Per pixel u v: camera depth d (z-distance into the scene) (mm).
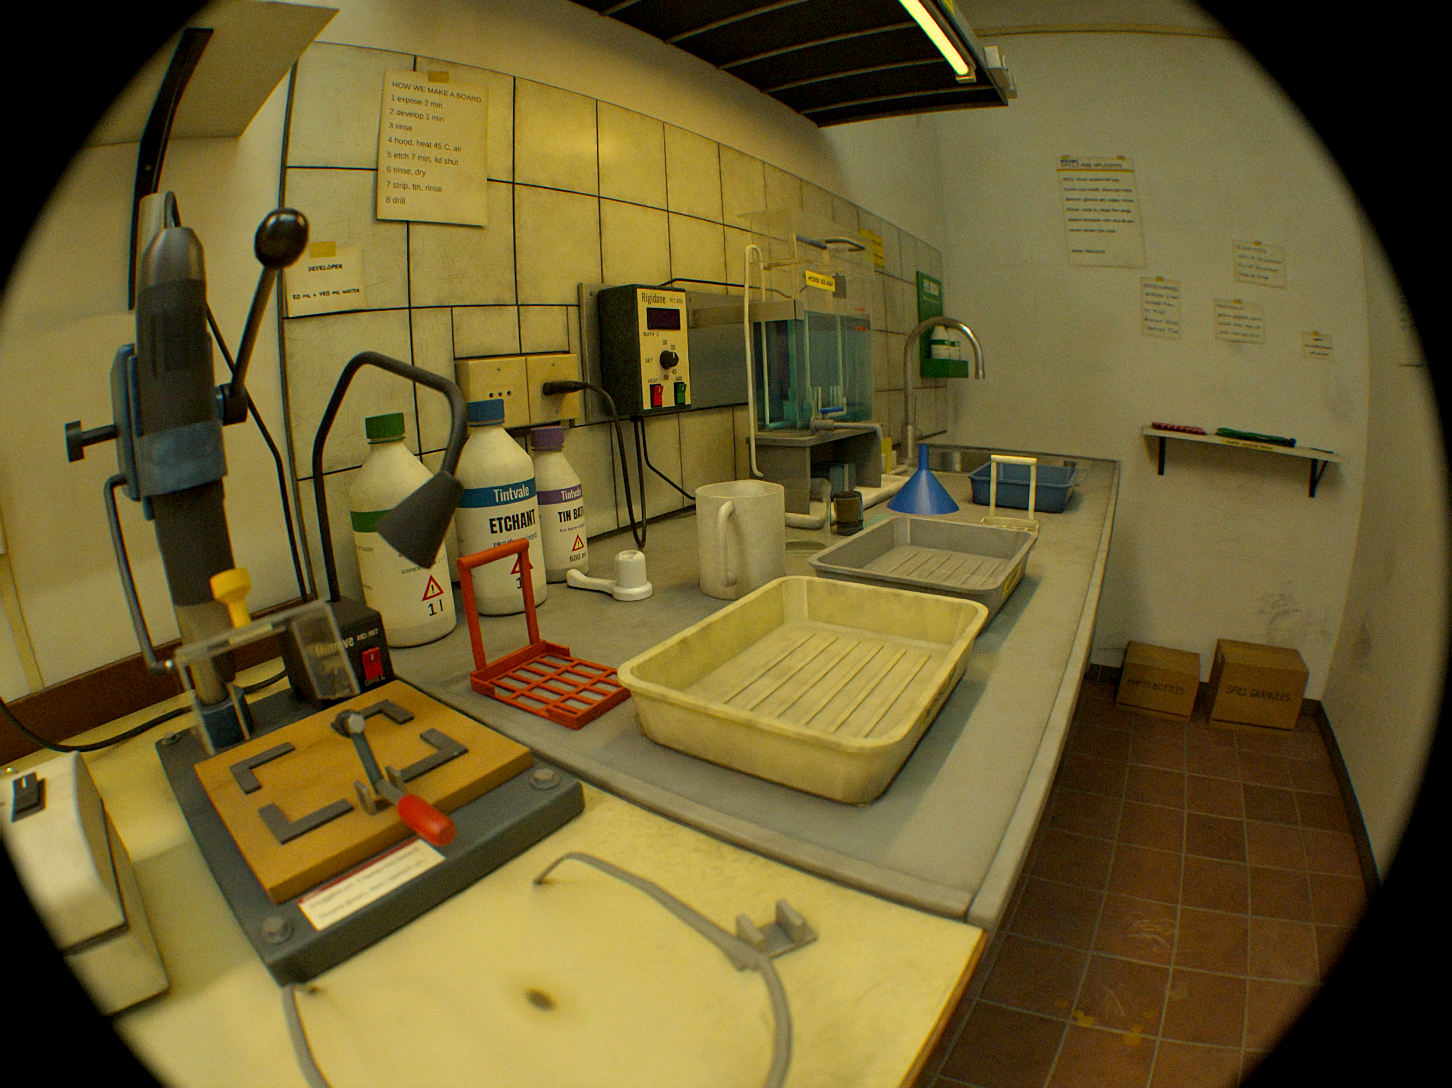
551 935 258
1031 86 1721
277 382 537
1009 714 419
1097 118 1627
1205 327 1657
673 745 404
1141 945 1025
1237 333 1584
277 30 277
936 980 219
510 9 627
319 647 402
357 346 594
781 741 348
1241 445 1533
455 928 258
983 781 350
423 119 580
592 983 231
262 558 552
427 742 359
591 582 723
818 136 1304
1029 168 1854
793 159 1229
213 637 281
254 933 209
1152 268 1712
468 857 285
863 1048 191
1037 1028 905
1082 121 1666
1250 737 1646
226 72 303
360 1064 174
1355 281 1215
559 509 735
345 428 601
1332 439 1442
